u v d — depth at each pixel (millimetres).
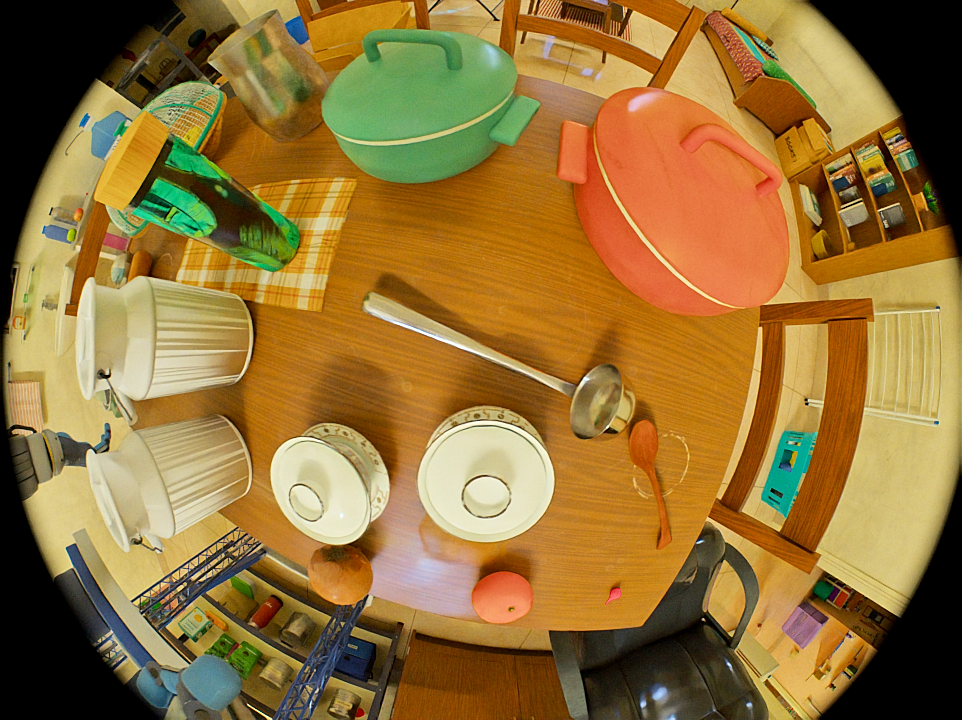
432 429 274
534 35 998
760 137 1021
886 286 430
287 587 1037
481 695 690
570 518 277
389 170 216
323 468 202
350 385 272
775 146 1020
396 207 269
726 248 149
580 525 277
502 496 196
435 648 937
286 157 266
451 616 278
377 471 255
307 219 265
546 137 269
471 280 272
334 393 272
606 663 518
